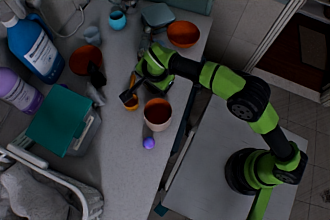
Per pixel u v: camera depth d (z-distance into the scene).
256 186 0.539
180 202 0.645
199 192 0.659
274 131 0.341
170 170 1.394
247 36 1.307
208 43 1.528
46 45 0.522
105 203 0.498
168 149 0.562
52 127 0.428
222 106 0.783
